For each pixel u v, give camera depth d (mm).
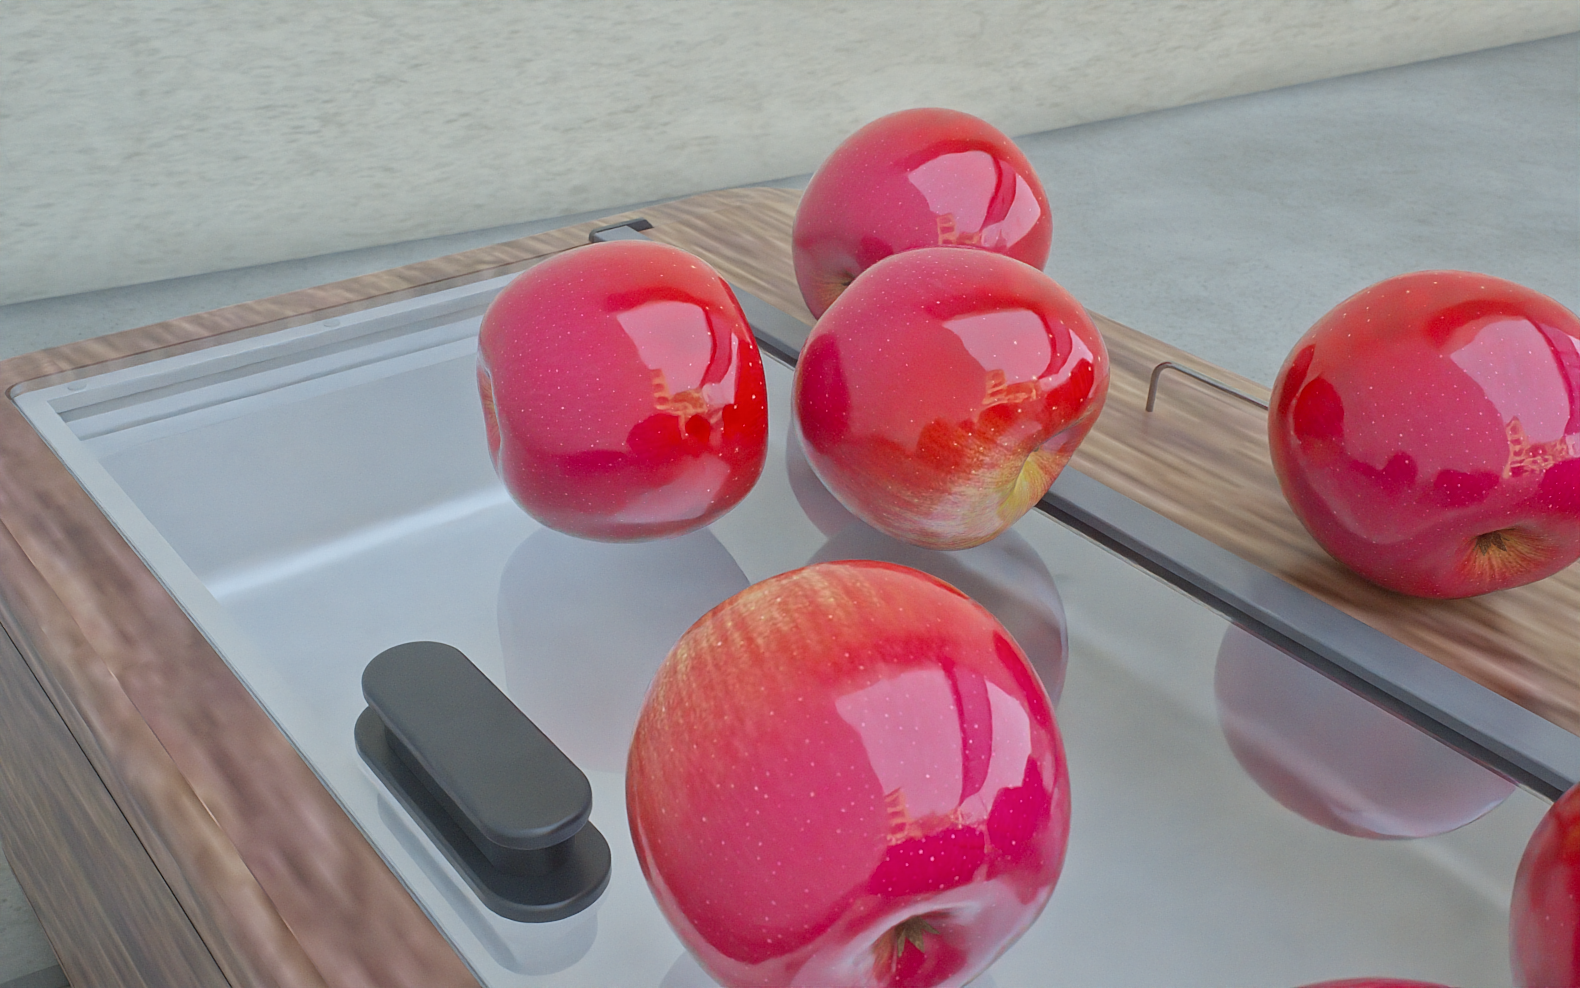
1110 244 1263
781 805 261
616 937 443
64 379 538
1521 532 400
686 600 583
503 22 1201
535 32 1217
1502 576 413
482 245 1239
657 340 401
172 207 1148
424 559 604
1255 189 1372
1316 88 1624
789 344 557
